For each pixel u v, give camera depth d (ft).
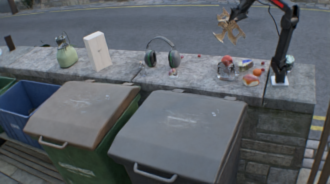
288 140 5.004
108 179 4.753
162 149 3.657
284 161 5.324
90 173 4.816
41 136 4.462
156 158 3.600
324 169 5.072
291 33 4.231
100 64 6.418
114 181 4.859
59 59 6.751
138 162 3.650
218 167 3.272
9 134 7.107
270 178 5.804
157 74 5.878
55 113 4.752
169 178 3.628
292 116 4.705
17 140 7.062
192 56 6.308
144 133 3.955
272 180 5.819
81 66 6.854
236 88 4.999
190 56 6.323
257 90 4.841
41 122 4.644
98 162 4.460
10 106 7.301
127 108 4.921
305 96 4.452
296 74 5.037
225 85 5.136
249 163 5.824
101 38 6.195
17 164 8.364
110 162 4.637
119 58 6.860
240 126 4.061
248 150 5.617
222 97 5.074
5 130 7.061
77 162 4.752
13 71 7.819
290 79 4.940
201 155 3.436
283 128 4.928
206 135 3.706
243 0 4.634
